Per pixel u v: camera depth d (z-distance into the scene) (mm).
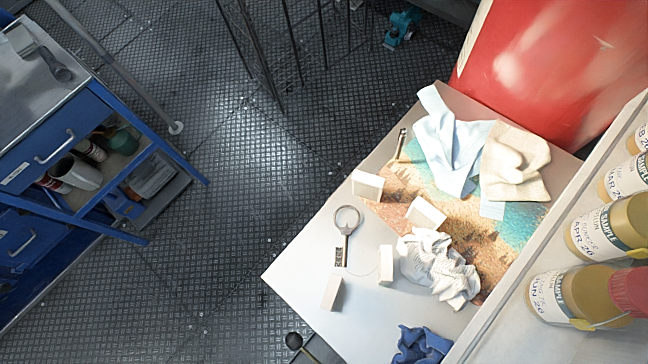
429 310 607
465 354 360
